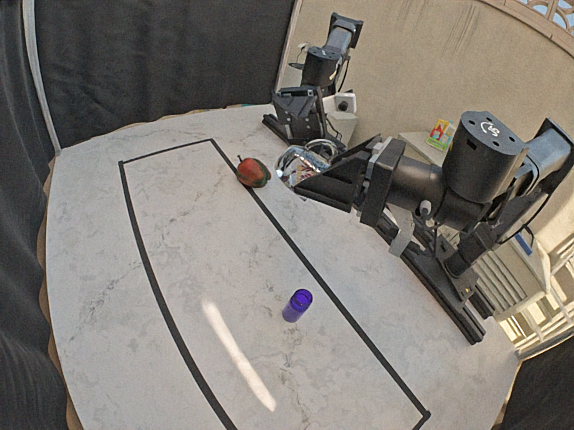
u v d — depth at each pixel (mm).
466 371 409
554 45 439
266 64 892
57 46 360
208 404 311
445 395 368
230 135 811
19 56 241
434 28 1043
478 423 313
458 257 500
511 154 121
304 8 1789
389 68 1486
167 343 362
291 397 347
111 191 545
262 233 563
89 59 472
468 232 212
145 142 704
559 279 850
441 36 1039
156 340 359
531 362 379
